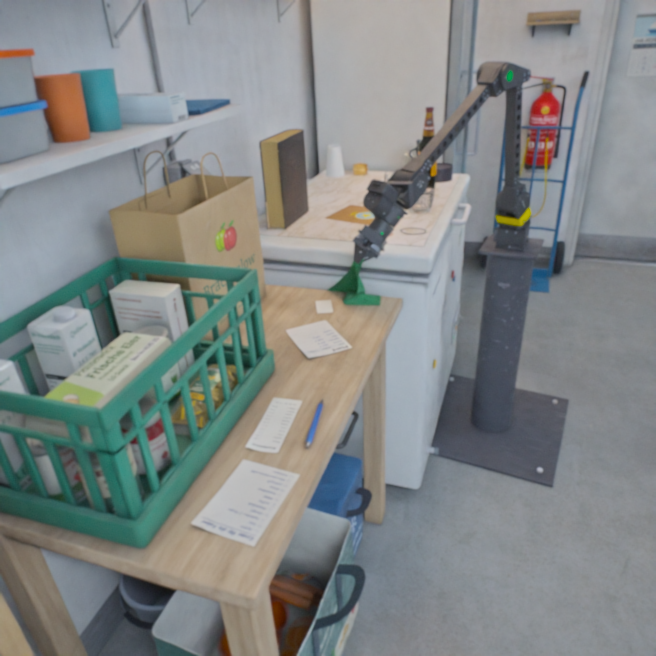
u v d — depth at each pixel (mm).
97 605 1381
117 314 1090
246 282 998
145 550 766
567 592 1502
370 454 1603
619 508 1747
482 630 1420
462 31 1974
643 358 2492
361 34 2060
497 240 1747
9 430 741
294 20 2070
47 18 1036
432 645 1392
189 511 825
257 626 811
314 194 1962
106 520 752
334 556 1418
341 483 1476
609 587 1509
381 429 1547
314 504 1419
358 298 1433
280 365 1170
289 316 1367
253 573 725
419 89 2086
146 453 758
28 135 1004
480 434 2070
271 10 1885
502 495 1817
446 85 2062
